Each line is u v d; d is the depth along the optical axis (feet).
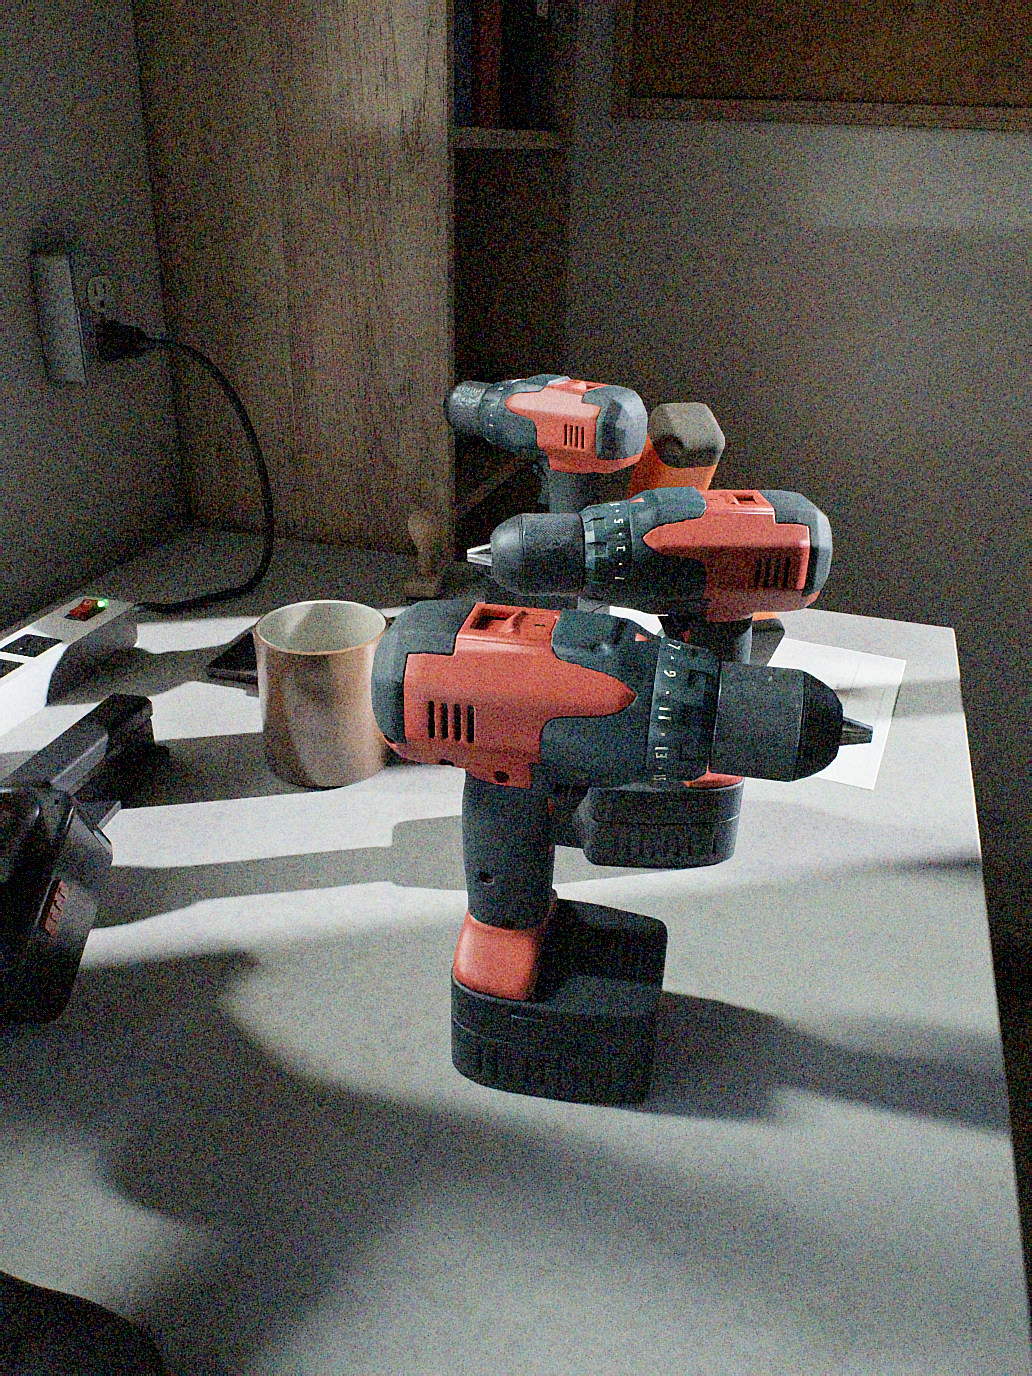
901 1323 1.238
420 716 1.323
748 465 4.530
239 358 3.483
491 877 1.471
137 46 3.154
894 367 4.194
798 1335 1.224
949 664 2.855
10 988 1.504
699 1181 1.411
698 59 3.892
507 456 4.178
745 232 4.147
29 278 2.902
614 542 1.775
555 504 2.732
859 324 4.166
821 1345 1.214
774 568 1.798
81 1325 1.092
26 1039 1.602
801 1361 1.197
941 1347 1.212
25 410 2.971
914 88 3.728
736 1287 1.277
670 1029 1.656
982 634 4.535
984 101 3.682
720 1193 1.395
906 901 1.950
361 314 3.296
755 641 2.590
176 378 3.583
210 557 3.445
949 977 1.771
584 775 1.326
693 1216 1.364
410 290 3.218
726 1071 1.582
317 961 1.775
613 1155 1.446
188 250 3.375
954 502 4.342
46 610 3.040
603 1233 1.340
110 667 2.726
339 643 2.373
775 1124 1.497
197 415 3.620
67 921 1.632
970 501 4.322
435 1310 1.244
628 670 1.274
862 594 4.618
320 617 2.343
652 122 4.078
